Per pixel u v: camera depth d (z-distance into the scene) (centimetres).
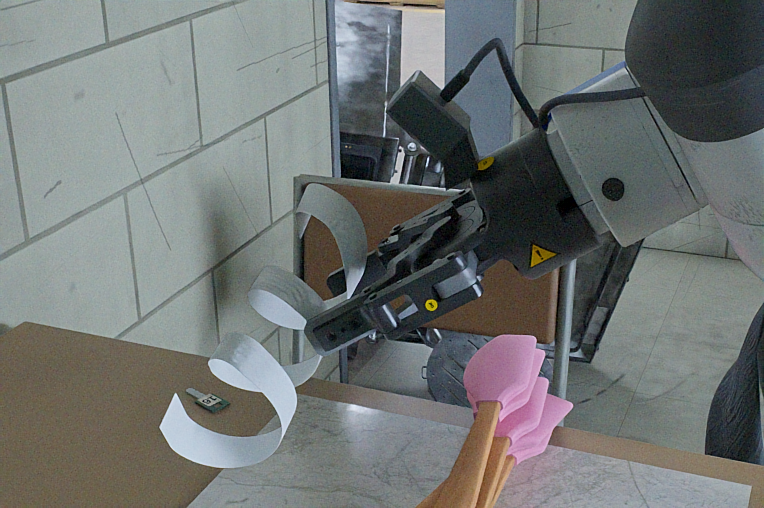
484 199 58.8
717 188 48.5
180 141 163.2
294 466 101.1
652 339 282.4
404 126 58.9
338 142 214.2
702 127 45.4
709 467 100.2
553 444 104.2
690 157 48.7
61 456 103.9
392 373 268.4
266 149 188.5
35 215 135.3
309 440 105.1
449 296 56.8
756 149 45.1
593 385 261.2
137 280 157.7
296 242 161.5
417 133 58.9
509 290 151.3
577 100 57.5
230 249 181.6
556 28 324.1
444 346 249.7
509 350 103.6
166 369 119.3
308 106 201.2
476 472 91.0
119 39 146.1
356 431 106.5
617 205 56.7
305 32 196.1
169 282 165.6
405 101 58.4
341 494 96.9
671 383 261.4
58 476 100.9
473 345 255.3
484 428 95.4
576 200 58.0
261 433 106.5
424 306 57.0
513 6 313.4
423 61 577.9
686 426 243.7
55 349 124.2
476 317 154.0
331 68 206.8
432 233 60.4
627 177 56.0
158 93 156.2
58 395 114.6
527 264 59.4
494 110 327.3
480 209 62.5
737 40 42.2
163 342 166.4
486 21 318.2
